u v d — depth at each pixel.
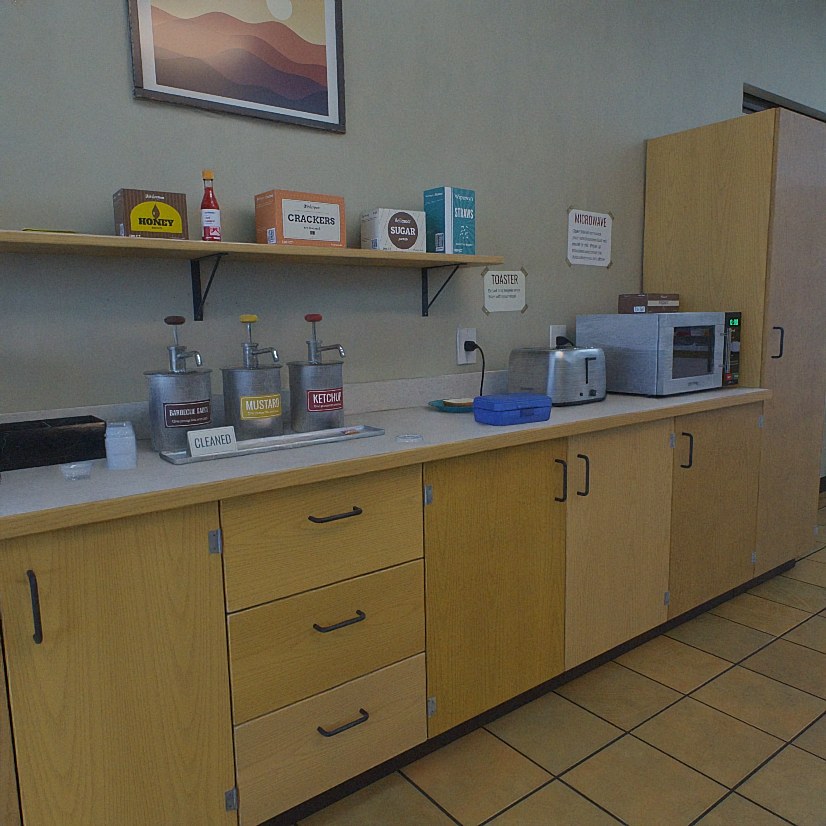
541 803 1.690
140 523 1.265
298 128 1.994
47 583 1.179
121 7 1.678
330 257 1.865
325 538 1.514
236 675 1.416
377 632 1.631
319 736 1.560
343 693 1.588
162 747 1.335
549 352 2.253
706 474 2.483
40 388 1.655
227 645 1.407
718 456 2.522
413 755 1.852
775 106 3.787
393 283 2.256
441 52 2.278
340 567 1.547
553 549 1.999
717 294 2.794
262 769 1.477
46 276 1.639
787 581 3.041
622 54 2.840
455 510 1.745
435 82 2.276
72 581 1.203
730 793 1.717
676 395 2.519
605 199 2.870
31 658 1.176
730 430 2.556
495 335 2.563
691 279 2.878
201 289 1.869
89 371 1.718
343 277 2.137
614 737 1.947
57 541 1.182
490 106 2.432
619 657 2.397
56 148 1.624
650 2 2.916
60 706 1.213
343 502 1.534
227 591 1.384
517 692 1.966
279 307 2.015
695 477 2.439
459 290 2.433
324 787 1.583
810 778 1.764
